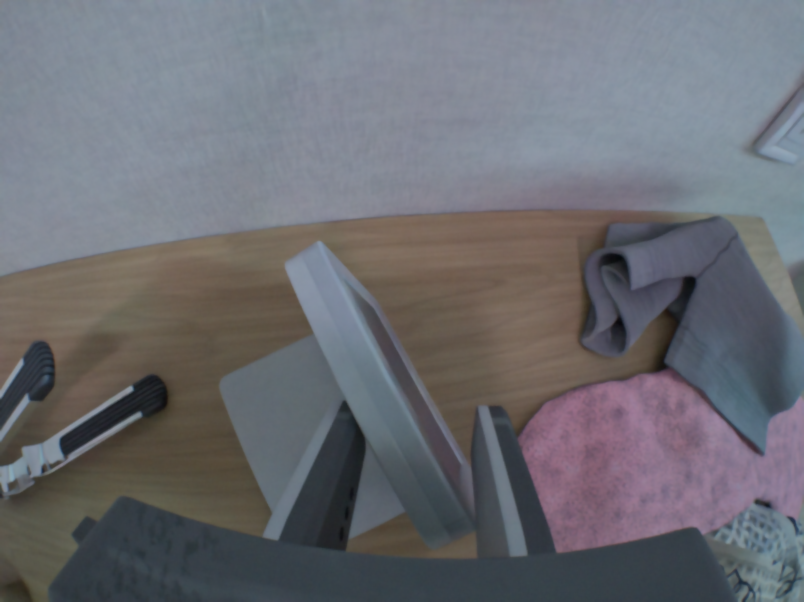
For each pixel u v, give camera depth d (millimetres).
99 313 175
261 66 111
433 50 115
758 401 154
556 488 146
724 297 158
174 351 170
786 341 136
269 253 195
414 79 127
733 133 149
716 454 141
